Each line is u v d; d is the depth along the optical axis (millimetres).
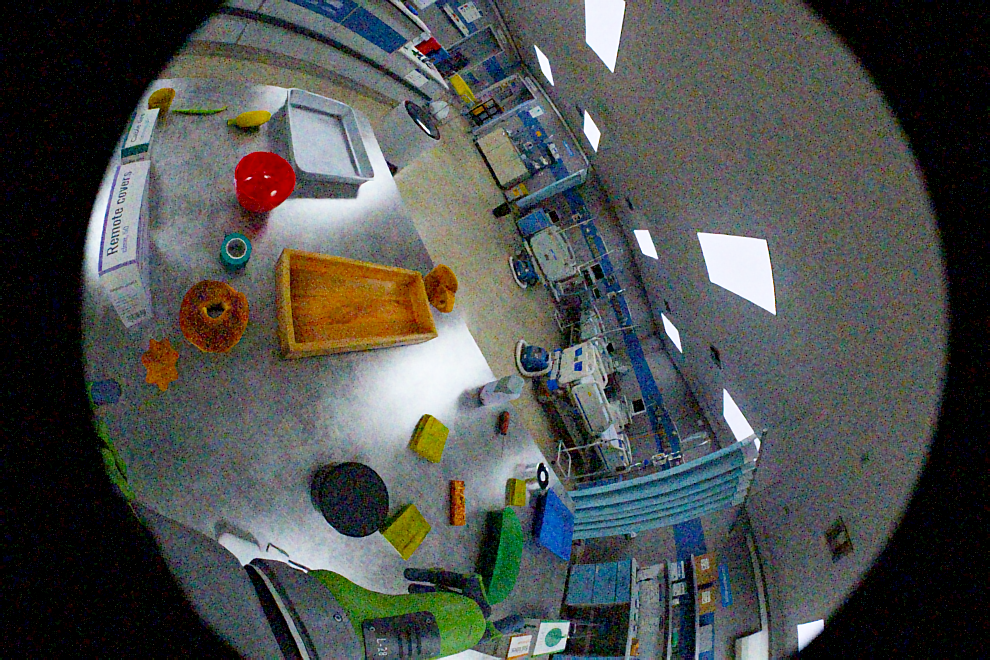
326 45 765
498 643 191
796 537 575
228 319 164
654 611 1172
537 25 2132
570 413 3562
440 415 493
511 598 367
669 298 4561
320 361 300
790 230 796
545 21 1821
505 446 660
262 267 237
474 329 2481
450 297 557
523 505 584
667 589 1382
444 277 609
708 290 2488
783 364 1207
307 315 291
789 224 785
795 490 849
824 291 637
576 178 5035
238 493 112
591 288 6296
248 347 198
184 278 113
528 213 5843
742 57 349
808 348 867
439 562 302
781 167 635
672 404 4377
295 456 208
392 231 547
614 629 1155
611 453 3141
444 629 53
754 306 1528
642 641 831
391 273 451
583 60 2046
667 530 2192
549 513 706
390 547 251
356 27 756
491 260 3571
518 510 578
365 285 416
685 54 690
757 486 1620
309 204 333
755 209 1067
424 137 726
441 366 557
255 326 214
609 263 6392
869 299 292
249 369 192
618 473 3272
